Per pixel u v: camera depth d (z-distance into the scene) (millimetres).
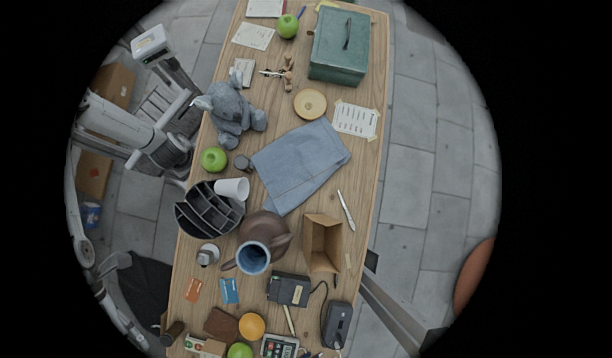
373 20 658
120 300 1307
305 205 611
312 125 625
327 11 564
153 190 1365
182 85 767
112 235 1344
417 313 378
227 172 621
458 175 1350
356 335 1277
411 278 1302
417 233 1324
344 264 597
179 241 607
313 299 590
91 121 415
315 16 660
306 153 604
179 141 755
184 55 1440
